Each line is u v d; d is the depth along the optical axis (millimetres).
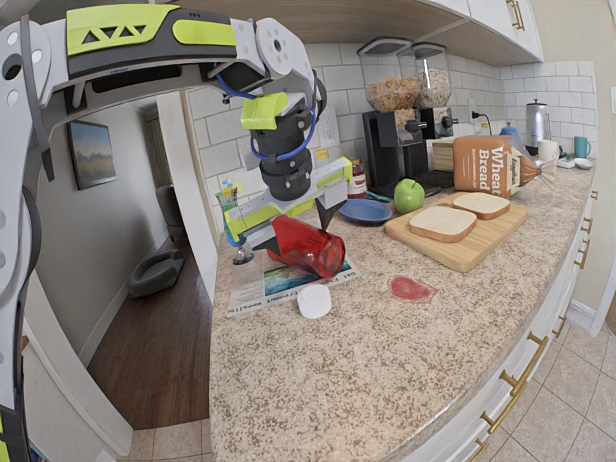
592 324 602
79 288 1463
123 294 2280
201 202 609
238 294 351
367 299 284
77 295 1405
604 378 354
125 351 1440
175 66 159
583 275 701
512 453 451
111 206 2449
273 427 154
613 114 377
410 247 373
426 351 190
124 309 2065
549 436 393
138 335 1640
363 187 677
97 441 548
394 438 127
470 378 147
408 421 136
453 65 838
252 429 153
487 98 970
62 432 357
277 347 240
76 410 520
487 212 350
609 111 397
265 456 130
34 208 60
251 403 177
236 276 406
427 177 716
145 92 135
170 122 530
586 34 364
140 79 133
